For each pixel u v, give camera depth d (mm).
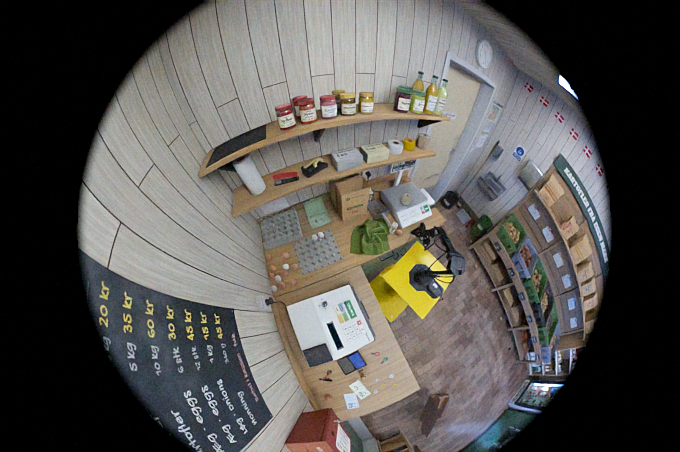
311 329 631
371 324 799
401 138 1015
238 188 798
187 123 342
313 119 516
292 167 860
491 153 1395
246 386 258
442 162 1747
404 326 1493
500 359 952
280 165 845
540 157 673
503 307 1380
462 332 1346
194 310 257
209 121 423
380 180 1333
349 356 693
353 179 974
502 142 1161
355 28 292
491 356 1038
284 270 924
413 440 547
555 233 679
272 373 439
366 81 576
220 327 327
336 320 673
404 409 908
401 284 978
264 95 472
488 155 1489
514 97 598
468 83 720
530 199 1022
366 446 541
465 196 2253
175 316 181
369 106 539
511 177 1246
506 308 1264
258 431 133
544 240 878
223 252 544
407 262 1055
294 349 719
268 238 1014
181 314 204
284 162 841
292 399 412
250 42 220
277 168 852
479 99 861
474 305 1501
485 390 742
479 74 503
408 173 1434
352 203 1012
